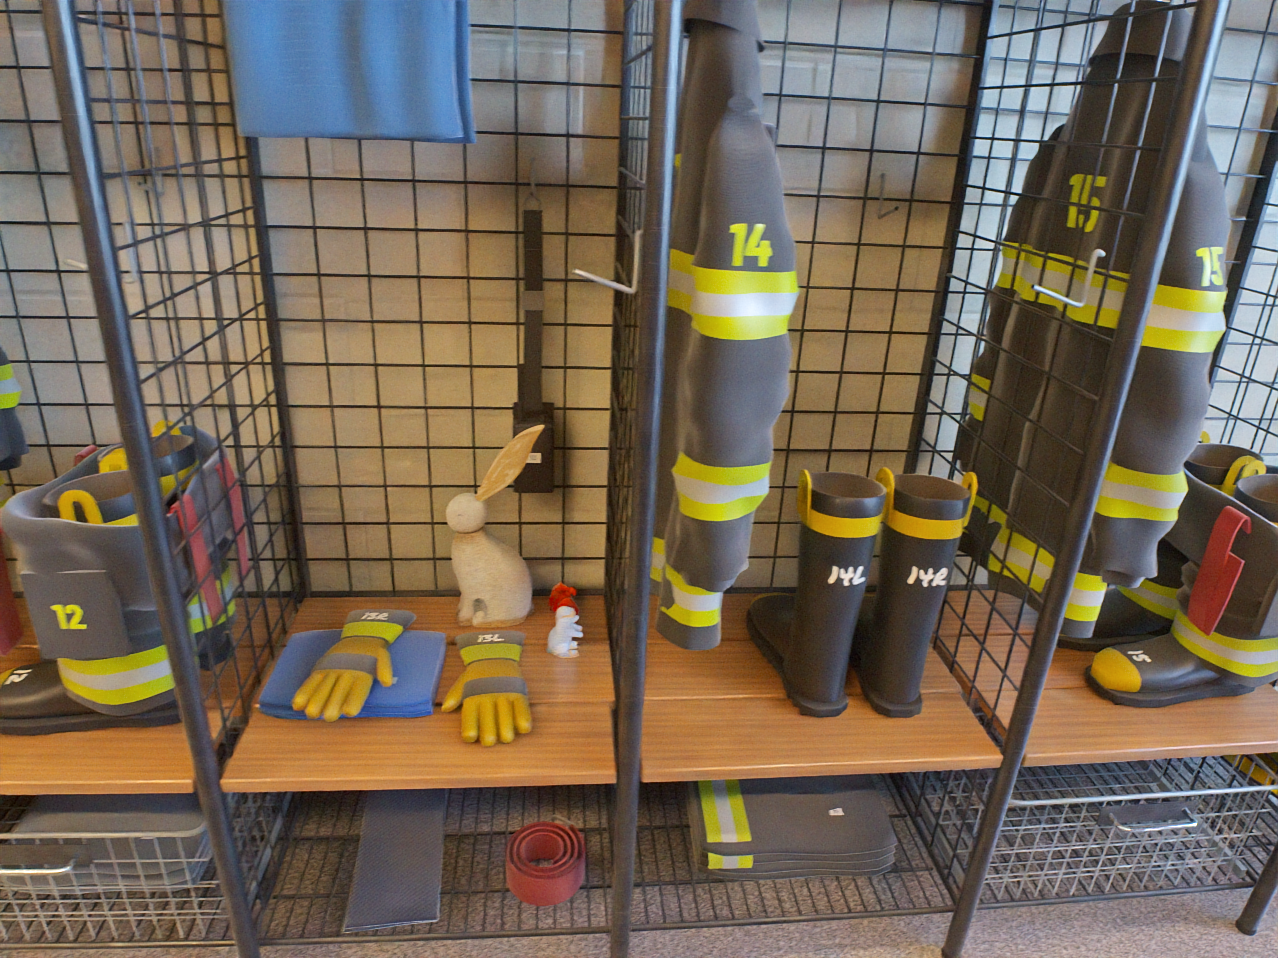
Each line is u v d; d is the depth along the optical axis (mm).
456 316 1467
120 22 1213
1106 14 1363
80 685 1141
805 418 1605
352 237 1398
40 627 1068
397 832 1517
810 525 1228
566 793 1771
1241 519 1235
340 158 1348
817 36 1340
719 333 971
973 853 1347
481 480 1594
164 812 1434
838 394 1557
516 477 1507
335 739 1230
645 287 924
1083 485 1080
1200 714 1365
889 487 1224
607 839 1661
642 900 1532
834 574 1220
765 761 1228
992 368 1467
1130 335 996
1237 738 1310
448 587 1680
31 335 1410
